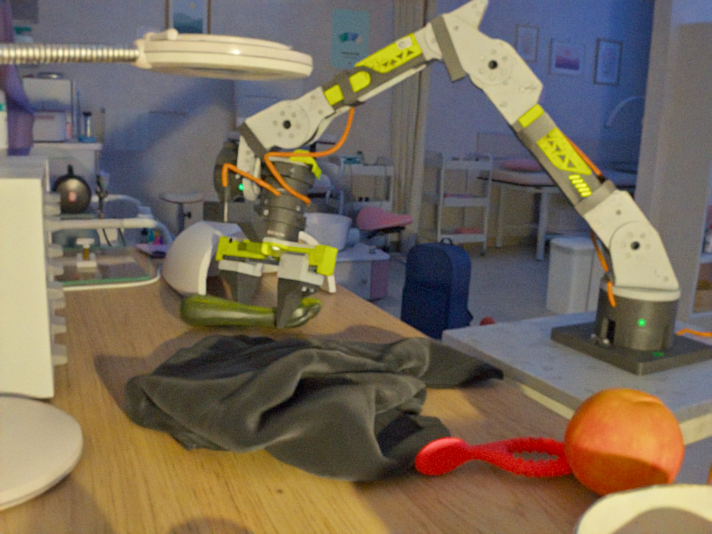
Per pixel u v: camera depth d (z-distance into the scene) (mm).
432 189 5512
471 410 624
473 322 3578
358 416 493
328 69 4937
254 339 753
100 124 4383
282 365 538
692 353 766
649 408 460
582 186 760
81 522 422
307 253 788
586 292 3746
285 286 799
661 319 765
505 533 432
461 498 474
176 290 984
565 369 742
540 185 5109
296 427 489
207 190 4768
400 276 4572
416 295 3314
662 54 3393
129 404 558
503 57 747
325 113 798
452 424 593
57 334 781
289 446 501
